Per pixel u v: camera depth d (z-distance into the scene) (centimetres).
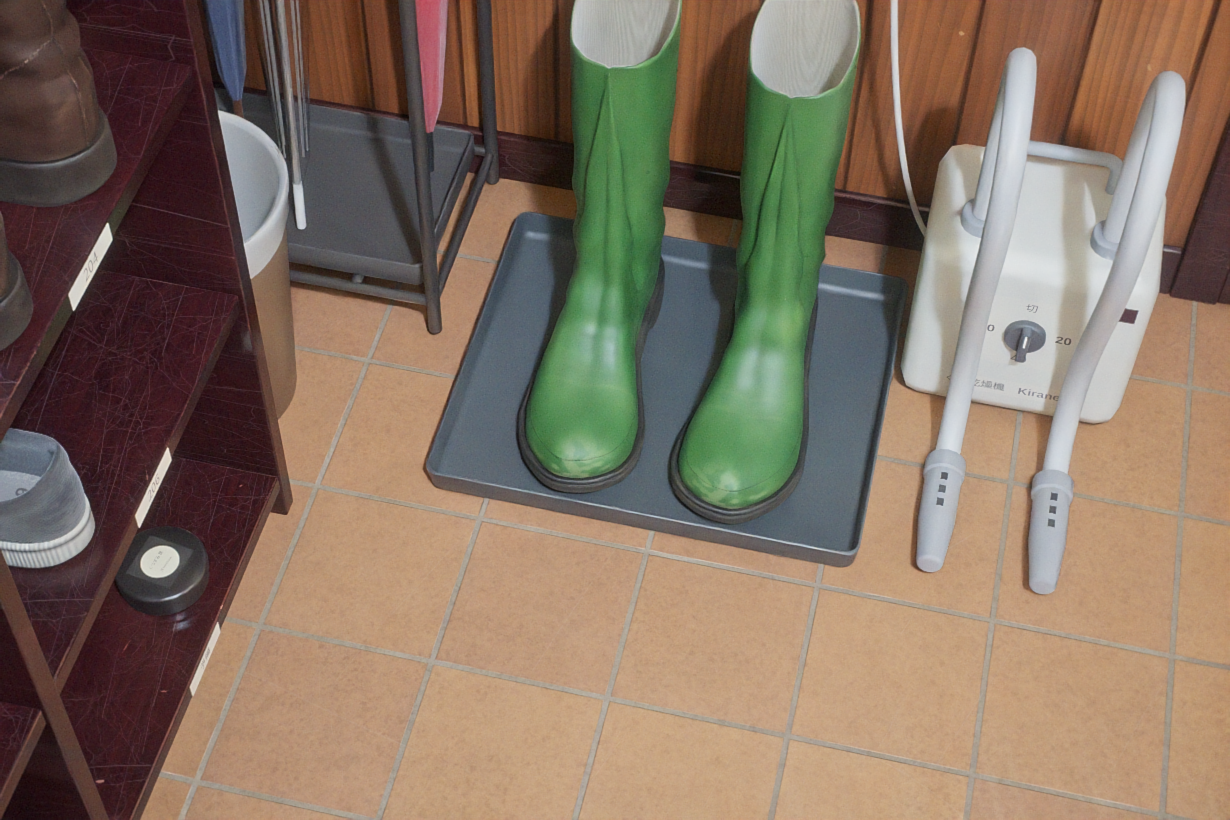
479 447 178.4
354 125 196.0
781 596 169.2
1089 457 179.0
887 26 175.4
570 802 156.8
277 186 166.5
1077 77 174.9
